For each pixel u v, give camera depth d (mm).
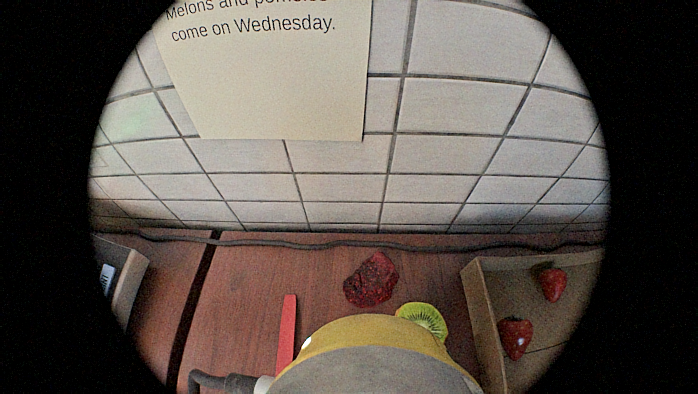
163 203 290
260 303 243
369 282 249
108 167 233
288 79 159
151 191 270
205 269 283
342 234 295
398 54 145
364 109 179
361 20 128
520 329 185
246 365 205
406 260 272
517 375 184
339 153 216
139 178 249
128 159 224
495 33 129
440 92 165
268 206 288
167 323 226
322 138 200
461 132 193
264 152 217
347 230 332
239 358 209
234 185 257
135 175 245
